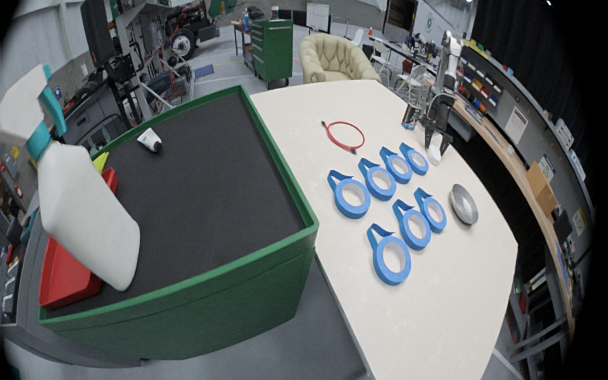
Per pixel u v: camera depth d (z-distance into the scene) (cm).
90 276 14.6
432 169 54.1
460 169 55.6
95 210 12.9
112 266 14.9
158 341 29.4
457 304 27.3
